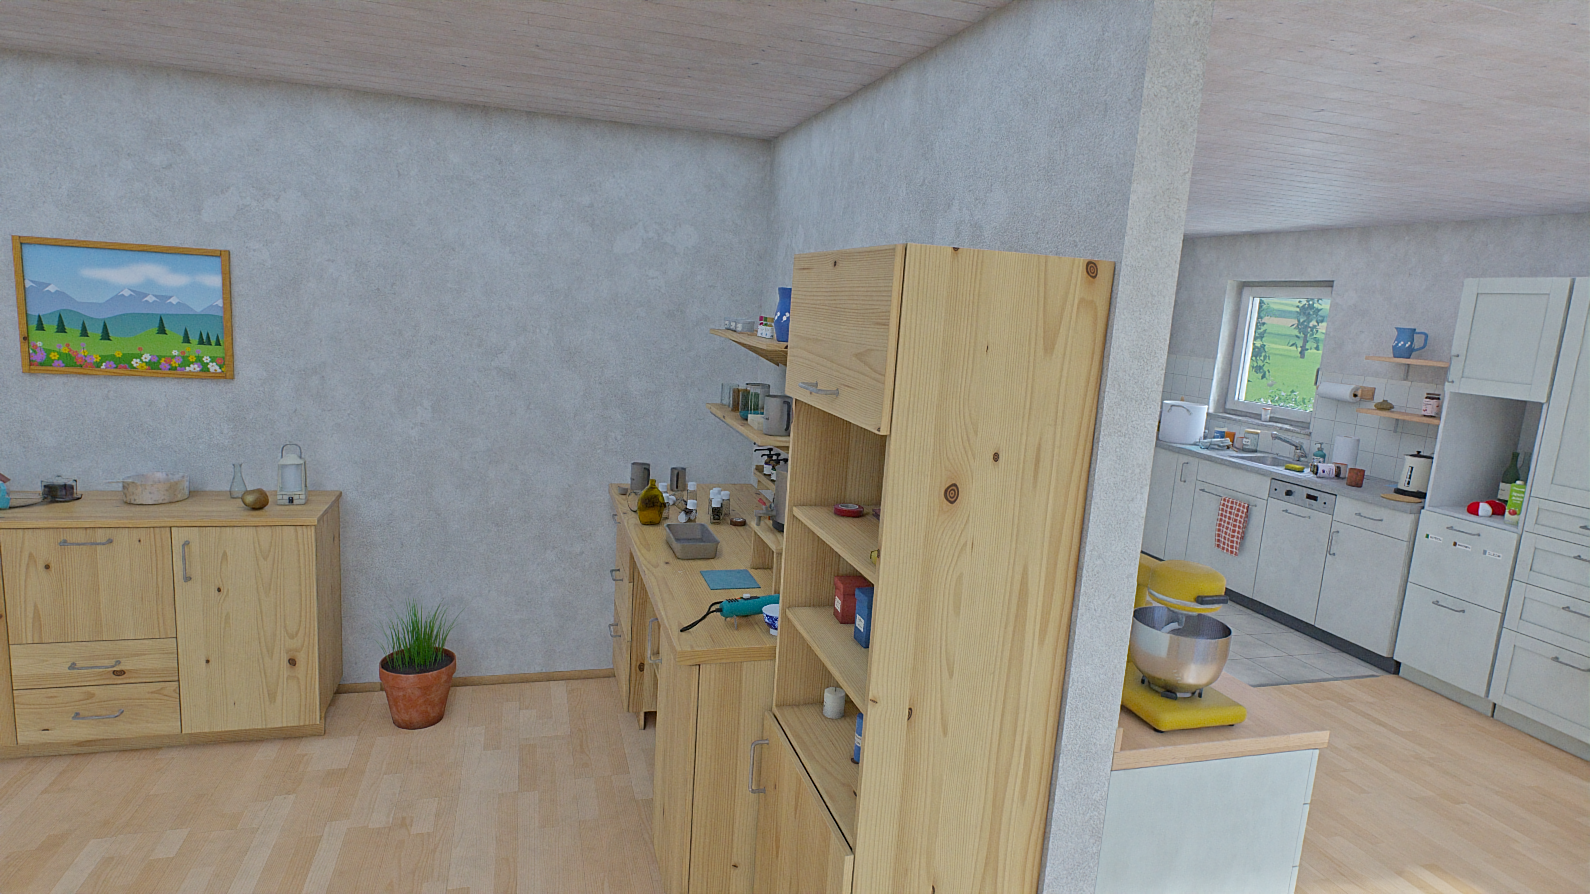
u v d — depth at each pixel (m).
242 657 3.126
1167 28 1.482
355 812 2.861
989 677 1.630
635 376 3.775
